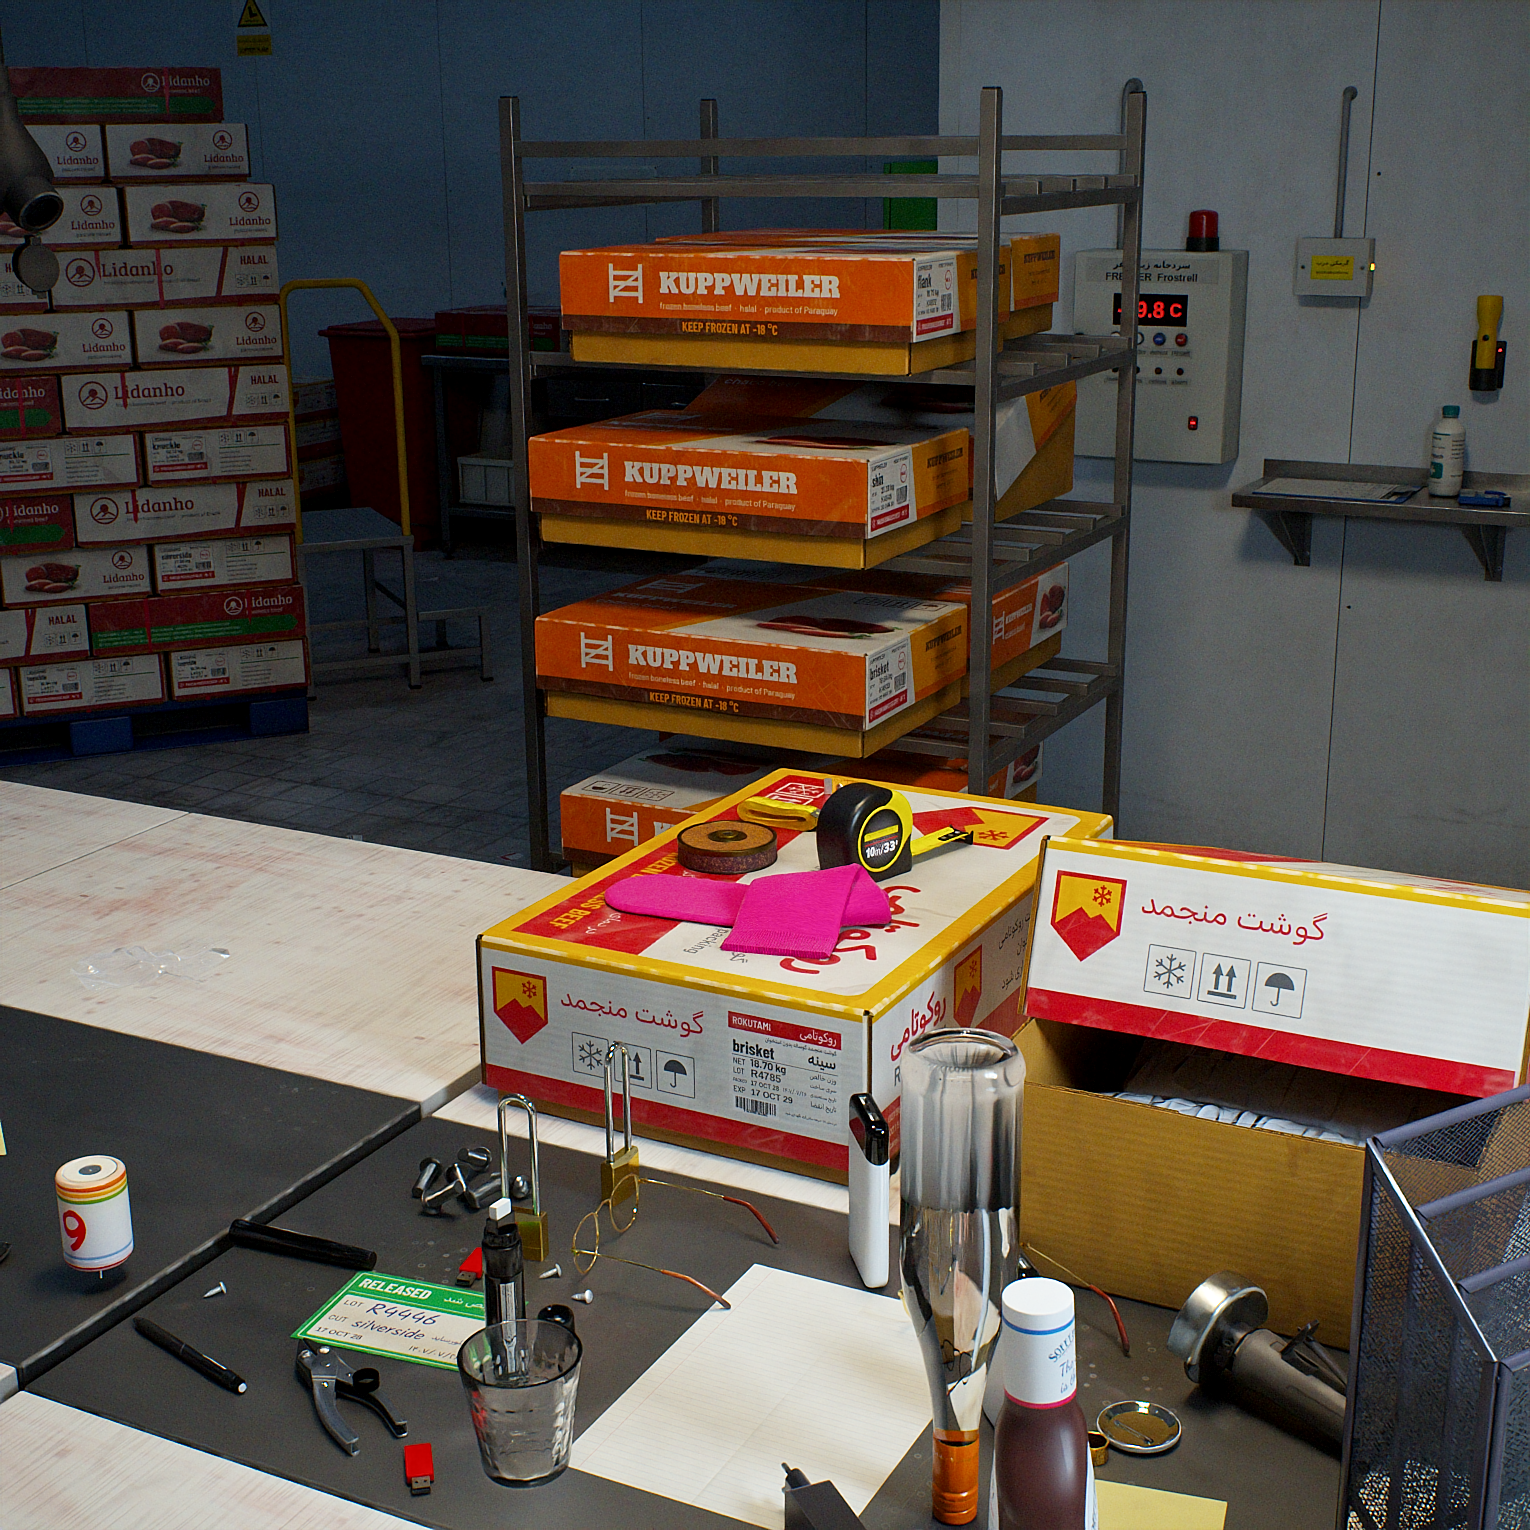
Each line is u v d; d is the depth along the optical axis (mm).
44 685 6035
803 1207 1806
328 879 2613
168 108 6263
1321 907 1672
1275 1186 1575
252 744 6319
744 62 8547
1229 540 4976
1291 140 4684
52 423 5734
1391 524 4797
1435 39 4499
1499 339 4594
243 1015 2212
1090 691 3762
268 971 2328
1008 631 3670
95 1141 1938
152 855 2707
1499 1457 1162
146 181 6119
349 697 6834
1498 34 4442
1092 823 2249
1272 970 1686
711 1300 1664
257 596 6174
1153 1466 1453
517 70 9024
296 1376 1568
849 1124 1696
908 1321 1632
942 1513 1392
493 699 6792
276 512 6083
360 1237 1765
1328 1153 1549
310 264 9767
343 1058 2107
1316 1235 1570
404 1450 1479
